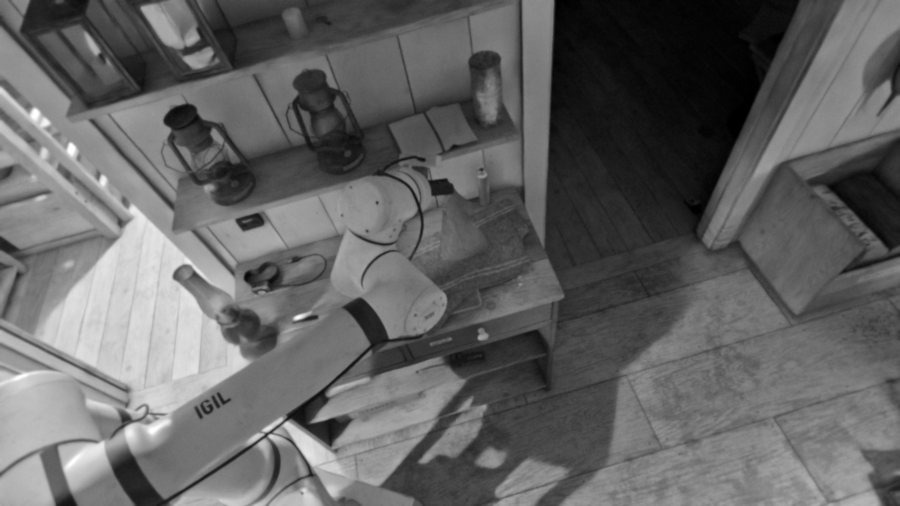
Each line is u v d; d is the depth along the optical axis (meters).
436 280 1.481
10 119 3.017
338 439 2.038
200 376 2.388
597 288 2.364
